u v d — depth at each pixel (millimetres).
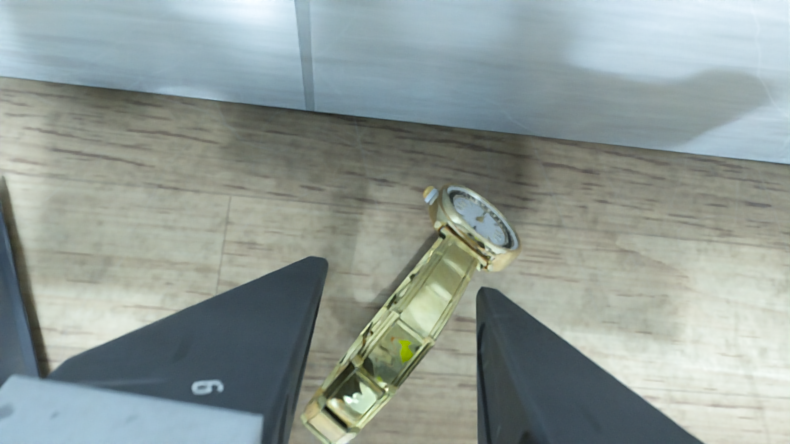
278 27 111
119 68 134
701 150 158
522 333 96
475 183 153
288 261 143
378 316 138
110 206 141
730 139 149
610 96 130
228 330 78
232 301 87
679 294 152
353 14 105
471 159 155
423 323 93
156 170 144
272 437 60
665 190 159
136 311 136
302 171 149
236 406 61
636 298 151
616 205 156
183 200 143
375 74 128
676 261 154
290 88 138
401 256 146
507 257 123
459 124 153
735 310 153
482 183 153
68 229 138
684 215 158
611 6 97
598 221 155
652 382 146
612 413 75
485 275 147
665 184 160
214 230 142
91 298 135
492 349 96
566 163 158
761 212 161
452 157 154
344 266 144
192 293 138
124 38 120
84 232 139
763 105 129
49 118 144
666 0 94
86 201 141
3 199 138
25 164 141
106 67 134
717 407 146
